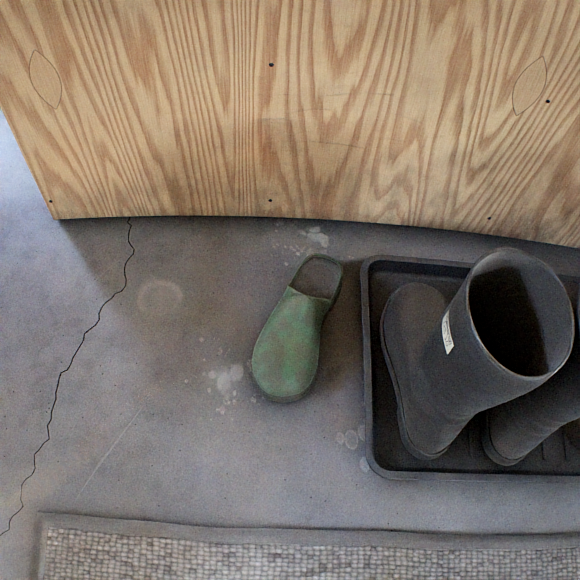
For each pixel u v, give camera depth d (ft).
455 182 2.943
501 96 2.285
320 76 2.316
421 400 2.551
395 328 2.936
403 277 3.313
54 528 2.909
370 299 3.255
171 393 3.131
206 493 2.980
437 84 2.283
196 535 2.899
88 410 3.109
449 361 2.115
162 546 2.884
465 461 3.001
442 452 2.894
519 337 2.206
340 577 2.835
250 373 3.160
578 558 2.834
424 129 2.582
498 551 2.857
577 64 1.990
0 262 3.394
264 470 3.011
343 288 3.305
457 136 2.596
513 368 2.258
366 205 3.227
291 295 2.940
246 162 2.929
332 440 3.053
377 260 3.237
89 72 2.290
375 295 3.278
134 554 2.873
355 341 3.210
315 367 3.017
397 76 2.269
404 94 2.373
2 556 2.888
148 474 3.009
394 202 3.176
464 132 2.561
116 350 3.206
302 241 3.398
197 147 2.820
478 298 2.239
